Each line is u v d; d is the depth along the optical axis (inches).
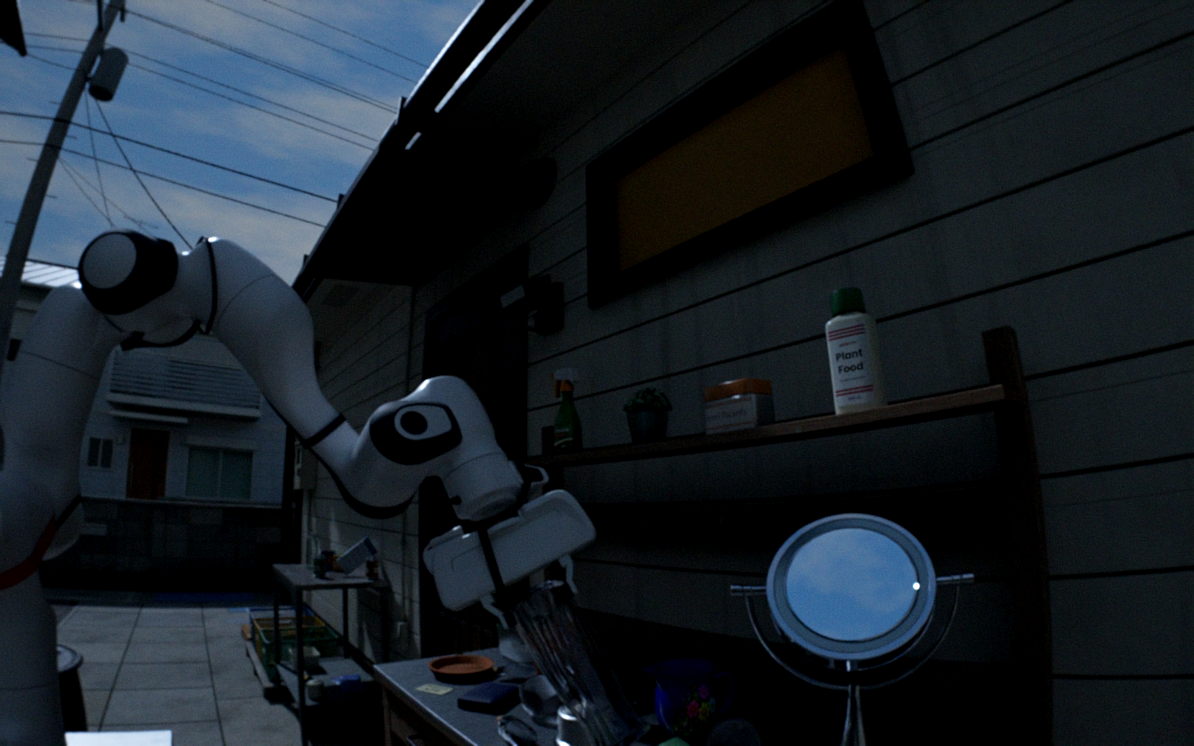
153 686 98.17
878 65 39.83
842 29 43.42
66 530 20.55
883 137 39.68
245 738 82.67
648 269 56.25
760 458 44.27
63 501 20.41
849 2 42.36
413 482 25.28
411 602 94.05
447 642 81.78
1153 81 24.95
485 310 86.53
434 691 39.60
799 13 47.01
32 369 18.95
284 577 99.36
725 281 49.89
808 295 43.10
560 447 54.21
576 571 59.73
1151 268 24.95
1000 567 29.20
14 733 14.48
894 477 35.60
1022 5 31.49
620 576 54.37
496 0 59.73
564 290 69.43
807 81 47.57
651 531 48.91
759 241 47.56
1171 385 23.54
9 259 188.21
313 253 85.31
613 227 65.95
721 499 46.57
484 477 25.78
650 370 55.62
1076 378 27.69
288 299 24.67
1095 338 27.10
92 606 155.92
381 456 23.69
